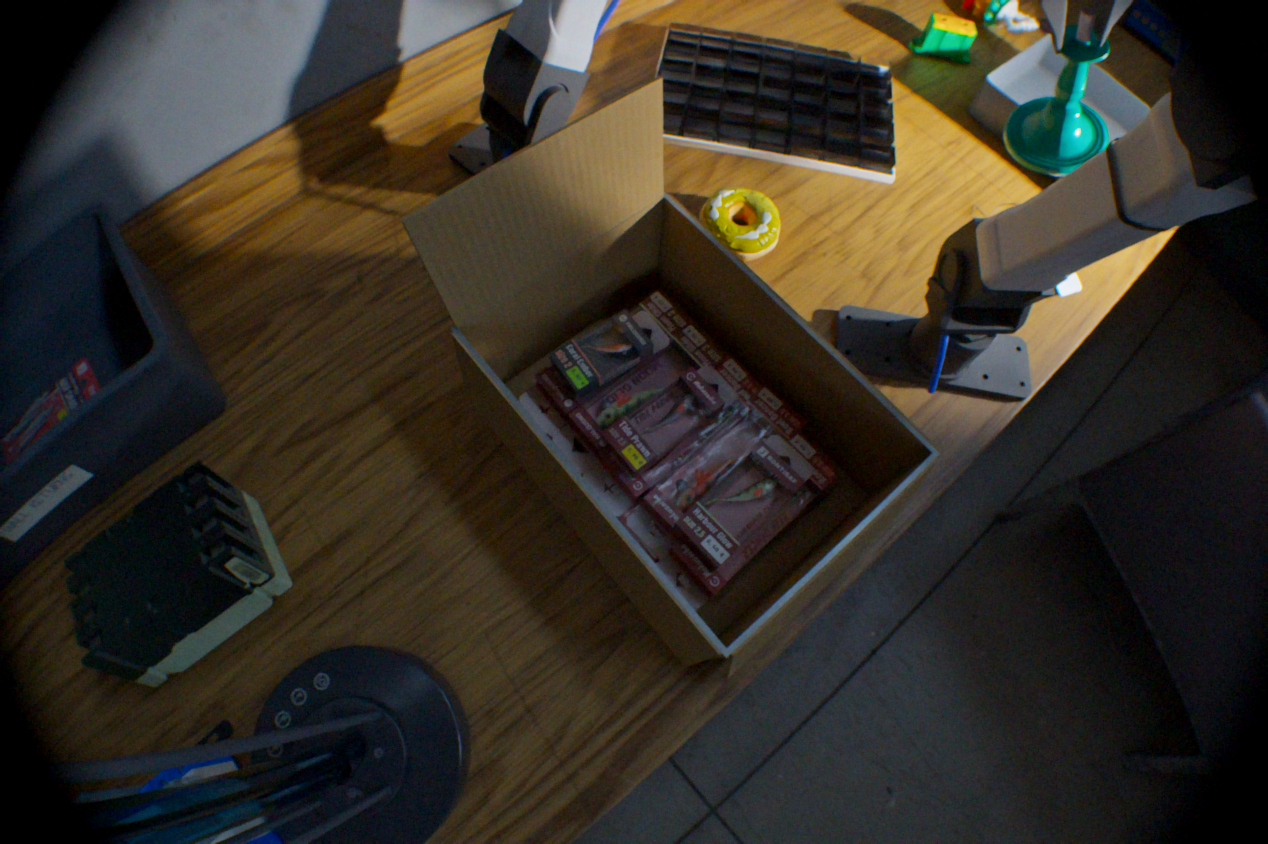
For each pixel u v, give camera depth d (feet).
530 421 1.343
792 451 1.598
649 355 1.677
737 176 2.137
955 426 1.813
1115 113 2.339
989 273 1.412
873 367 1.836
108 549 1.322
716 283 1.654
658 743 1.469
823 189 2.133
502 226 1.289
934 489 1.737
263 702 1.456
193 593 1.269
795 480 1.505
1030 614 4.347
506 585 1.594
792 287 1.971
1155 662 4.226
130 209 1.659
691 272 1.726
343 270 1.933
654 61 2.350
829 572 1.367
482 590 1.587
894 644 4.244
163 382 1.462
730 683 1.527
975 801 3.863
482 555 1.620
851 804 3.850
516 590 1.590
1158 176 0.905
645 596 1.389
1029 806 3.849
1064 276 1.331
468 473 1.701
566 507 1.513
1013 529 4.585
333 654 1.401
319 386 1.780
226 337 1.830
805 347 1.504
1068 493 3.820
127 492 1.634
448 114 2.204
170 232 1.797
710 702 1.508
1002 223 1.367
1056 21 1.344
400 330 1.858
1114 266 2.083
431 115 2.178
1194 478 2.838
